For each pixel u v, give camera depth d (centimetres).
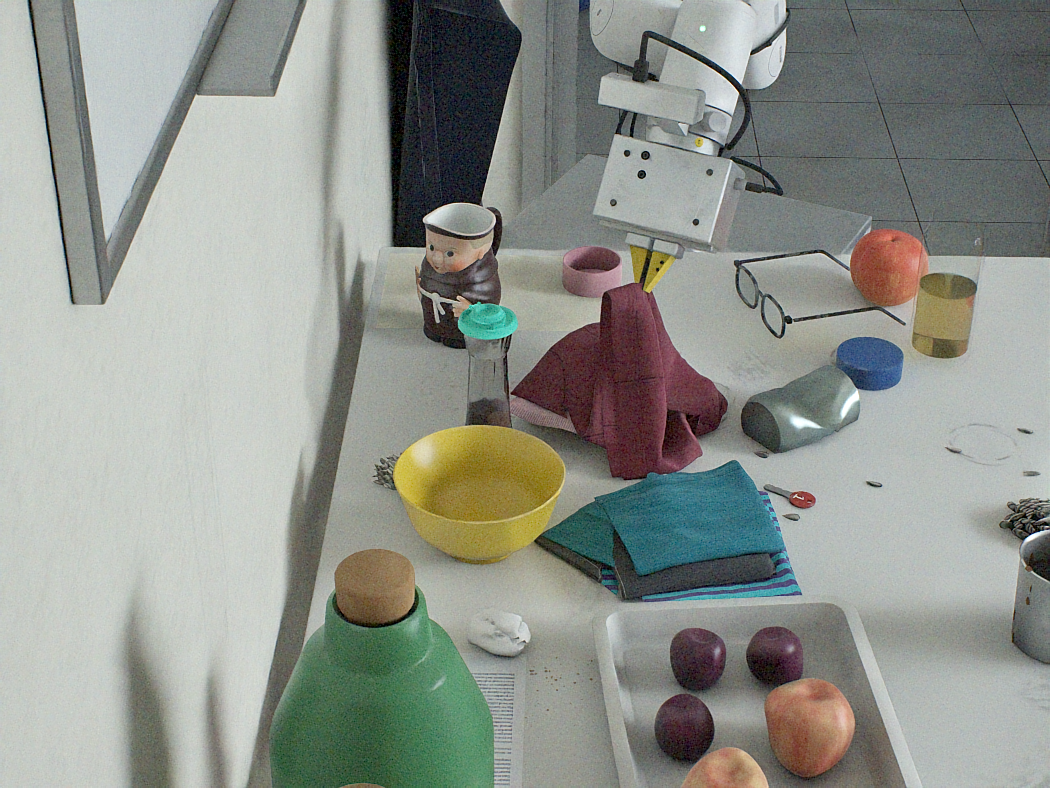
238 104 133.5
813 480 175.1
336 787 101.5
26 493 81.9
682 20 173.6
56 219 86.0
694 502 165.9
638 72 162.6
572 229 244.5
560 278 207.9
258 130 142.5
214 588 127.5
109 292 89.6
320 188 179.6
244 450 138.6
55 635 87.1
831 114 428.2
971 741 145.4
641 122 424.0
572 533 166.1
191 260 117.5
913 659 153.6
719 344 196.1
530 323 199.5
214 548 127.2
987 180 399.4
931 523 169.5
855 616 153.5
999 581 162.4
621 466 174.6
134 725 103.9
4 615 79.0
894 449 179.6
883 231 201.6
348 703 100.5
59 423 87.1
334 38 188.6
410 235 256.5
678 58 172.9
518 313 201.3
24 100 80.6
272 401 151.8
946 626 157.2
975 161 407.3
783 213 248.7
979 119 426.1
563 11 331.2
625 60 179.7
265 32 117.2
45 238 84.2
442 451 168.4
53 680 86.9
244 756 141.3
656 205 172.8
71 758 90.5
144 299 104.4
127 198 94.7
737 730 146.1
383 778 101.0
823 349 195.3
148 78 99.1
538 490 167.3
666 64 174.3
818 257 212.5
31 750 83.5
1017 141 416.1
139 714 105.1
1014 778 142.1
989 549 166.3
